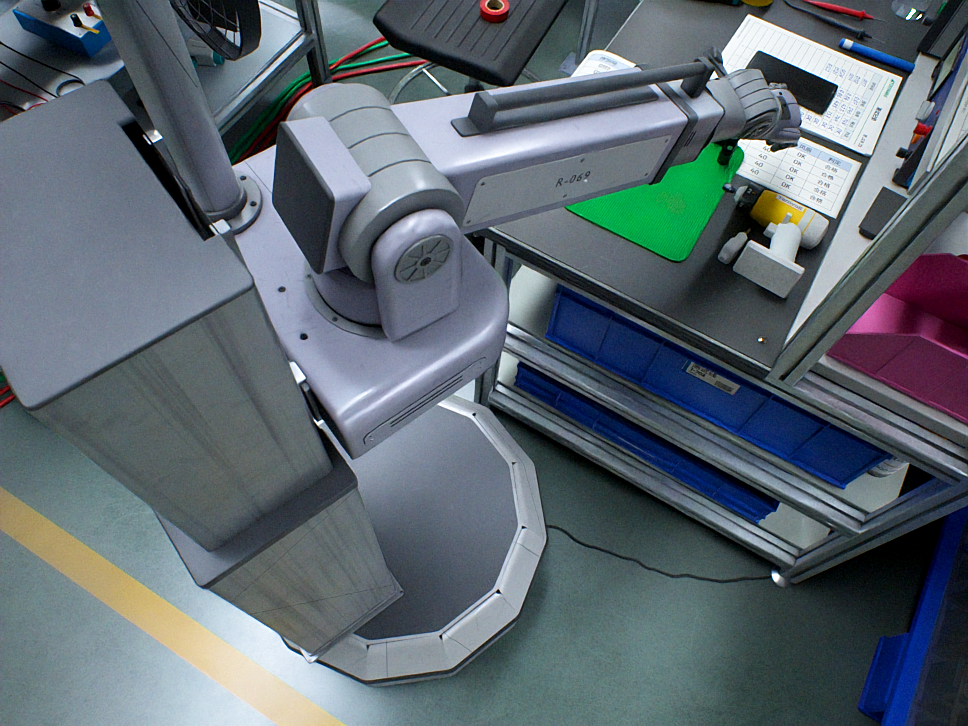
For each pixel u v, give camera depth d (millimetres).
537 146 678
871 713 1529
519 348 1452
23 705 1503
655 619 1628
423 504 1465
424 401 750
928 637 1489
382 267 603
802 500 1337
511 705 1539
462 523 1451
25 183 498
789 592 1666
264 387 575
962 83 816
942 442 1056
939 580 1541
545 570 1665
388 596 1365
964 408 1017
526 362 1476
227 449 612
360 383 711
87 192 496
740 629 1626
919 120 1234
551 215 1173
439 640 1357
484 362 775
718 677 1580
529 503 1504
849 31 1386
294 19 2016
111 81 1549
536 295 1495
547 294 1497
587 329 1355
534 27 1621
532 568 1473
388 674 1377
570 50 2415
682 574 1667
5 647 1549
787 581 1666
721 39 1371
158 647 1561
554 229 1161
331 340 731
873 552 1714
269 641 1575
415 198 590
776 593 1663
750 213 1164
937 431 1057
